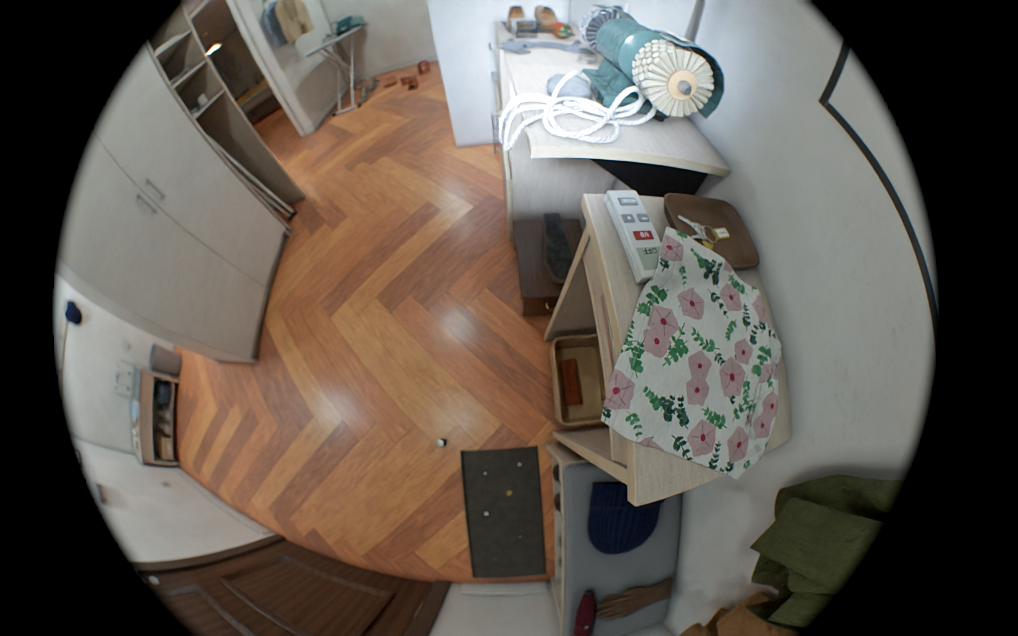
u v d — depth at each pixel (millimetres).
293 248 1454
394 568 791
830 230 144
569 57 513
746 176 293
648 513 471
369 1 1446
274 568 510
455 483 946
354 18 1555
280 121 2561
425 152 1662
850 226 105
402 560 809
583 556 461
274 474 948
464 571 789
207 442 988
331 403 1086
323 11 1332
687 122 380
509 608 586
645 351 286
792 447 205
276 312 1288
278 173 1341
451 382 1098
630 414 264
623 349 290
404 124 1861
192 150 540
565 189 926
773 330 272
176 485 619
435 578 775
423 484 947
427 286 1266
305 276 1358
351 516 887
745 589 147
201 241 750
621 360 286
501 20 817
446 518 890
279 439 1020
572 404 970
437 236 1369
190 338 700
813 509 85
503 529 859
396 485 947
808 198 172
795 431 208
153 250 449
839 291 143
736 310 292
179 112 342
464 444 1003
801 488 139
